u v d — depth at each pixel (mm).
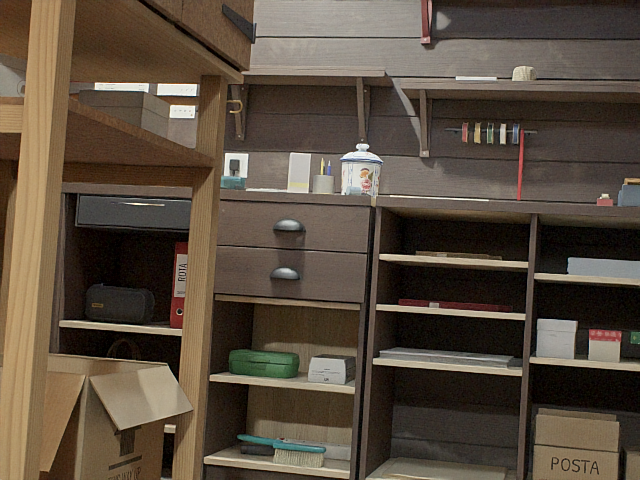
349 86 3584
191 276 2089
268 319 3588
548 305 3382
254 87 3664
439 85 3337
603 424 2985
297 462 3153
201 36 1877
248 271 3158
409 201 3054
